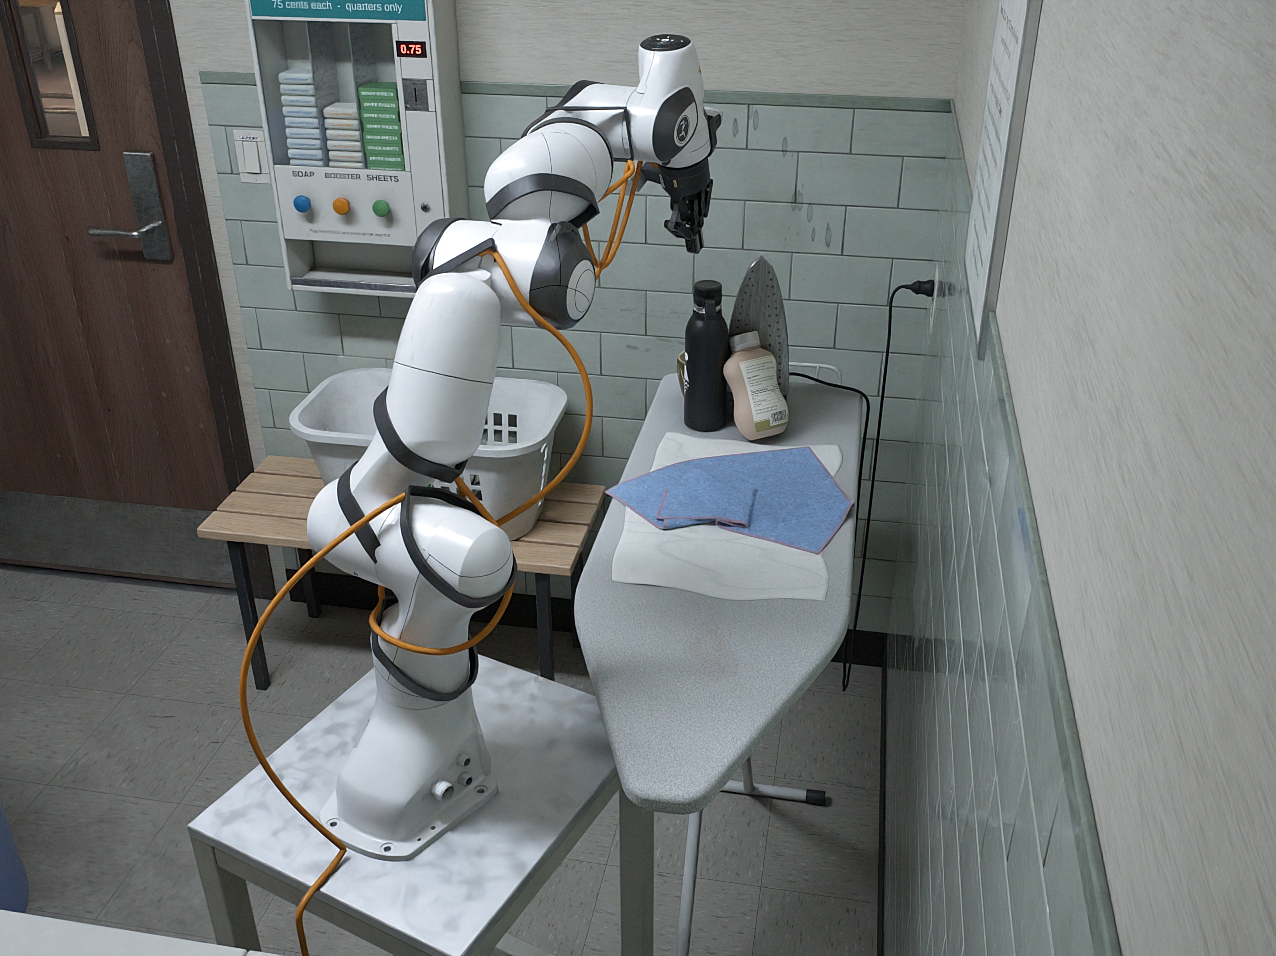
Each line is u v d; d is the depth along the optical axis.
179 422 2.952
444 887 1.330
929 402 2.125
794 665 1.507
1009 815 0.899
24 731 2.704
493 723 1.569
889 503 2.690
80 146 2.640
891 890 1.999
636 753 1.366
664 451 2.008
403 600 1.298
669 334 2.591
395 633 1.329
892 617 2.686
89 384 2.946
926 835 1.501
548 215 1.350
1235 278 0.492
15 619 3.079
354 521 1.297
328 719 1.576
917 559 2.077
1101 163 0.792
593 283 1.350
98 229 2.653
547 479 2.825
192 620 3.075
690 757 1.360
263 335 2.779
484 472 2.437
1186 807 0.494
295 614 3.098
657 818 2.470
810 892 2.301
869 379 2.557
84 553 3.213
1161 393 0.591
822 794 2.493
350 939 2.206
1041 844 0.768
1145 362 0.628
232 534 2.599
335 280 2.537
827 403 2.172
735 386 2.009
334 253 2.639
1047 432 0.908
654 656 1.523
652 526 1.798
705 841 2.415
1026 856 0.815
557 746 1.530
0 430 3.067
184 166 2.603
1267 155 0.466
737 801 2.513
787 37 2.262
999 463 1.130
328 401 2.650
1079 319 0.820
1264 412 0.444
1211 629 0.483
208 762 2.616
